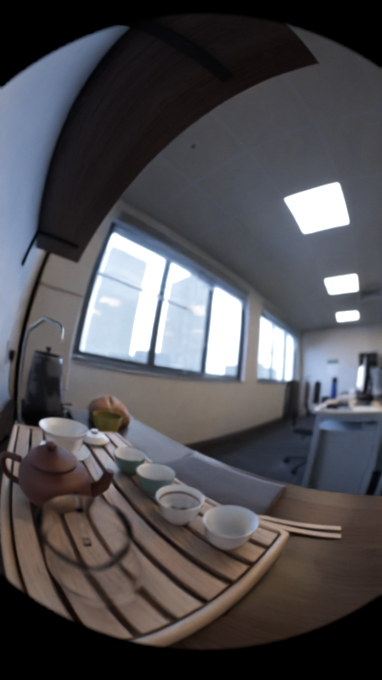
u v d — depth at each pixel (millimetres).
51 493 103
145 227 1840
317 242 1960
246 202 1628
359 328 4443
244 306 3151
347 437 986
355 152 719
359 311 3583
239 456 1989
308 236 1906
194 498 197
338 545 104
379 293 2645
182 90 120
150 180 1428
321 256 2198
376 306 3128
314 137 762
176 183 1471
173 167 1282
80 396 1324
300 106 548
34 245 462
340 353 4732
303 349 5595
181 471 380
